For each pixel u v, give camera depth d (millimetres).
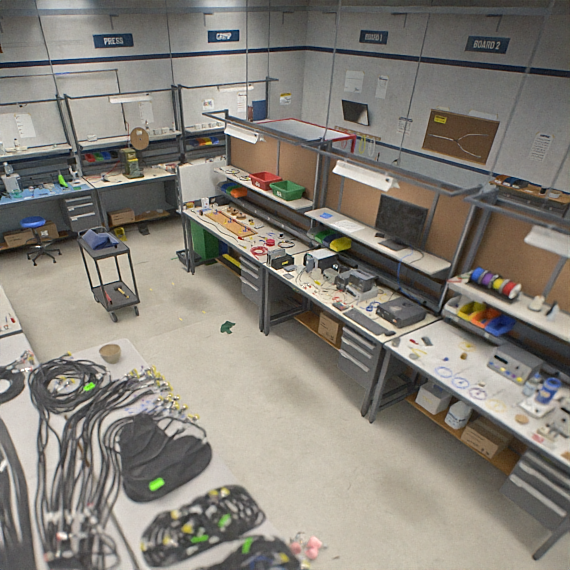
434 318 3836
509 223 3094
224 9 6501
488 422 3719
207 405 4372
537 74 5058
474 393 3103
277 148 4857
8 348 3814
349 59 7064
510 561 3143
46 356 4990
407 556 3175
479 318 3385
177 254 6665
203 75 7112
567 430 2740
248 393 4503
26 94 6086
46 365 3554
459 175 6267
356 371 4047
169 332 5340
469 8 5153
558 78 4911
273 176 5048
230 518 2541
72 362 3527
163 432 2919
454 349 3495
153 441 2858
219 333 5319
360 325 3750
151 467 2706
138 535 2471
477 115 5765
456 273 3591
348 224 4213
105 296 5226
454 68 5786
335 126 7791
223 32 6898
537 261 3032
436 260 3622
